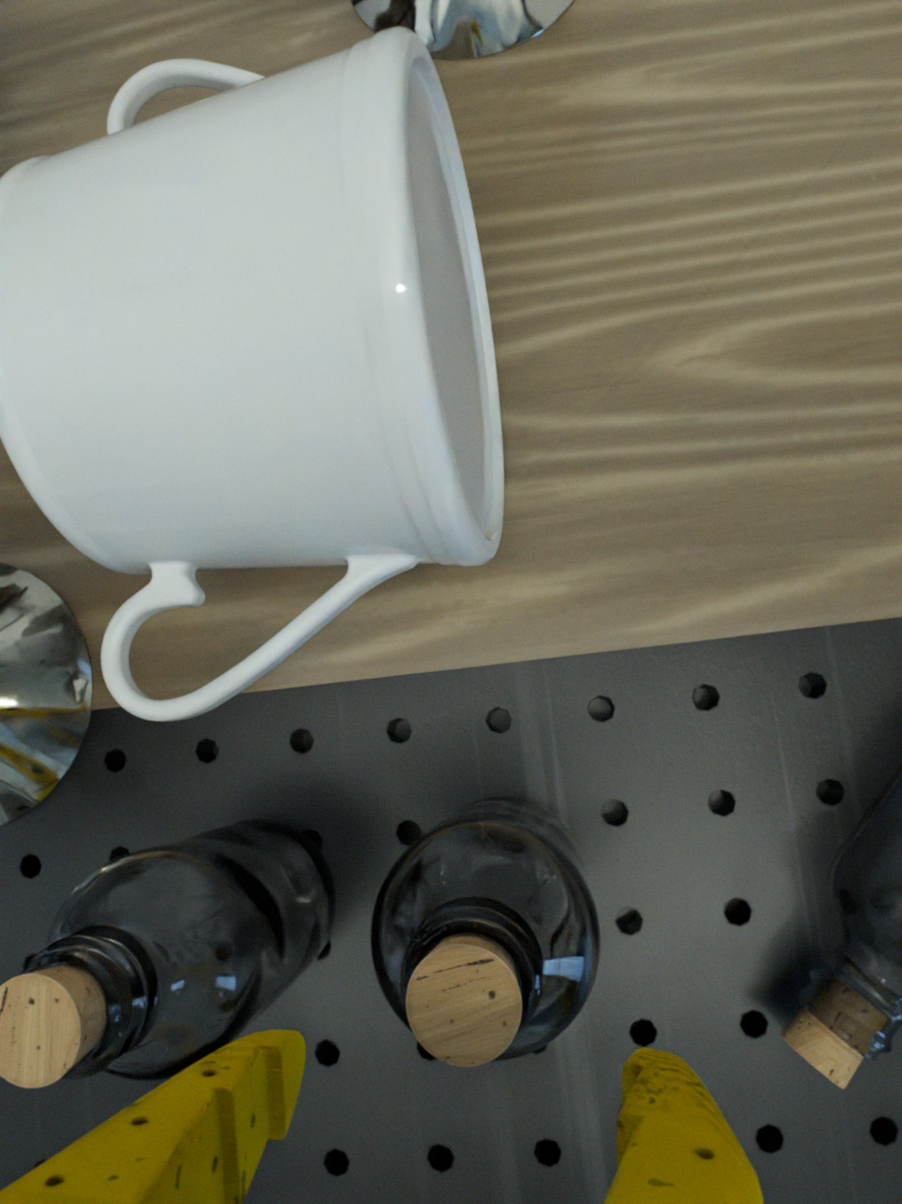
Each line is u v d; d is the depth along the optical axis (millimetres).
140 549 171
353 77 134
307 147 132
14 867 226
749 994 199
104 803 225
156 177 141
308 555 169
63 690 225
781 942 199
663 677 211
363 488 147
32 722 221
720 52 232
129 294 139
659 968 202
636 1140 80
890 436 212
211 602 228
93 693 229
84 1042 118
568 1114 200
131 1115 85
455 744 216
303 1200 205
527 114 237
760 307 221
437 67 243
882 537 208
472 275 212
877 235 219
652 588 214
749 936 200
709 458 217
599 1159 198
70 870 224
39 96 259
